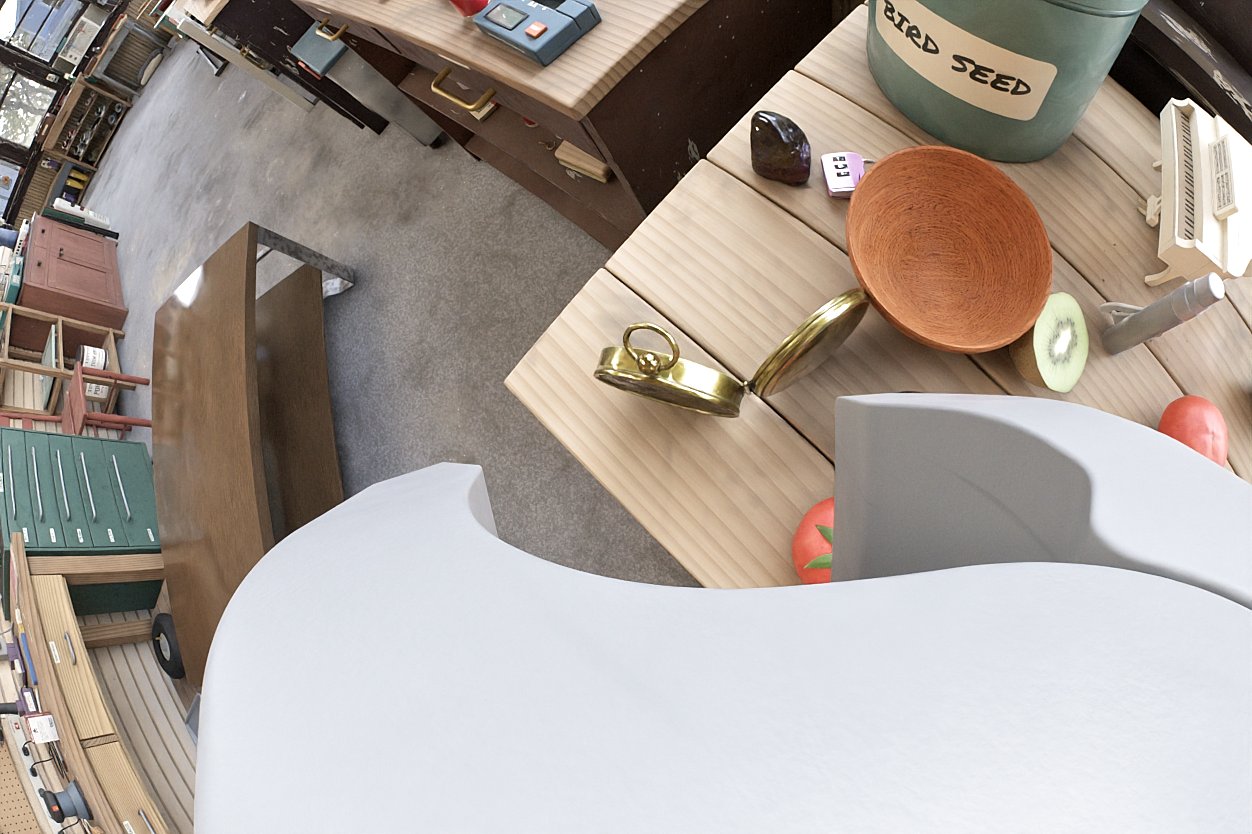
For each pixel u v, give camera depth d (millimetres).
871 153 289
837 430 100
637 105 433
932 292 264
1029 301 217
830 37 303
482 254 1401
